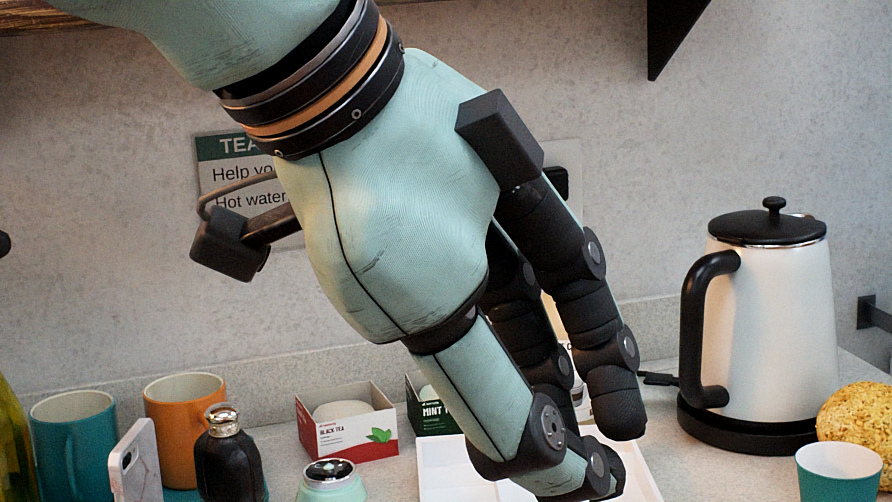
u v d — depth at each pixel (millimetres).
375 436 1283
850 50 1498
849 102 1516
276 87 379
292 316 1379
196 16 358
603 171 1444
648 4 1400
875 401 1154
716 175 1488
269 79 381
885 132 1542
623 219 1467
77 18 1048
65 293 1300
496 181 423
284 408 1388
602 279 503
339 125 388
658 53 1392
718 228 1262
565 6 1379
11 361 1302
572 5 1381
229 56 367
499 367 430
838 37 1489
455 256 401
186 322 1345
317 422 1325
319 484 1185
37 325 1300
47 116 1250
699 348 1213
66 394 1247
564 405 515
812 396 1251
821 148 1521
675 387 1430
